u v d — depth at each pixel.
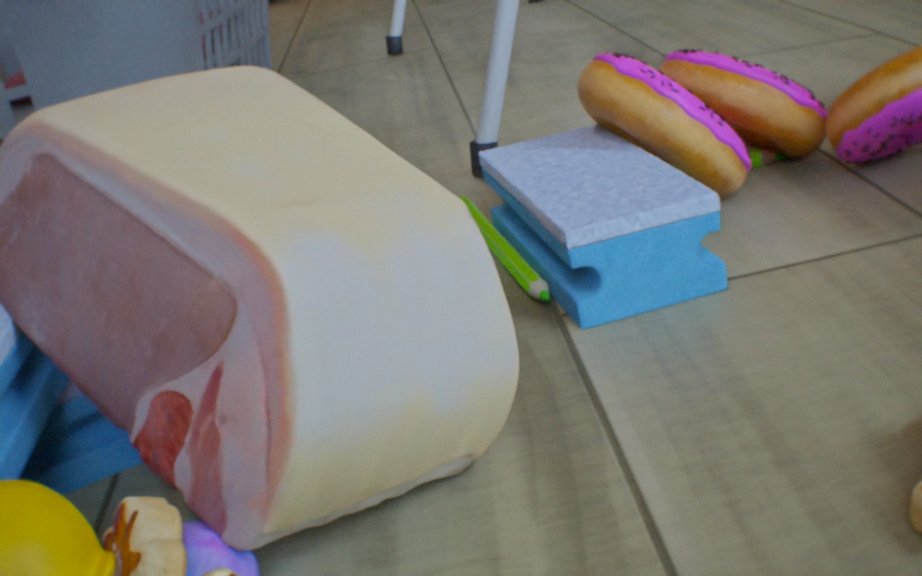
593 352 0.458
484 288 0.365
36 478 0.417
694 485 0.351
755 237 0.541
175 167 0.320
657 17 1.210
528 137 0.809
